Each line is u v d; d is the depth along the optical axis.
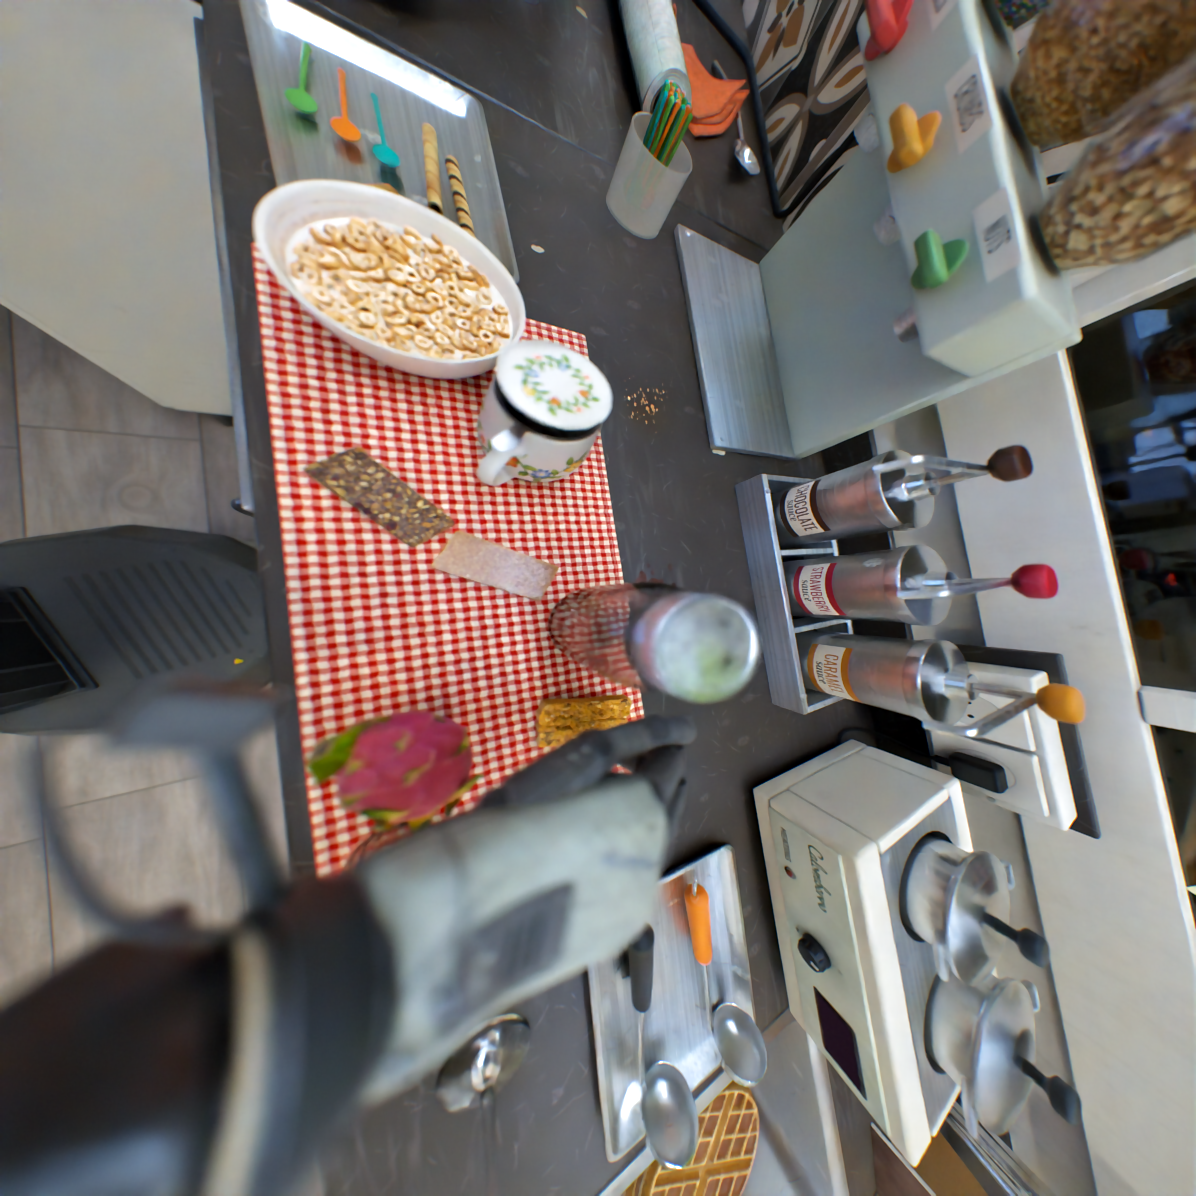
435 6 0.322
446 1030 0.087
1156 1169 0.341
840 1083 0.399
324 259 0.215
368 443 0.257
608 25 0.423
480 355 0.255
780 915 0.356
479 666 0.274
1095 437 1.573
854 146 0.452
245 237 0.239
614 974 0.295
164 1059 0.057
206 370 0.672
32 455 0.748
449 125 0.314
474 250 0.253
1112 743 0.335
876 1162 0.406
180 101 0.323
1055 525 0.351
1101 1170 0.375
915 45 0.247
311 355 0.247
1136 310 0.317
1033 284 0.214
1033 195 0.240
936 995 0.292
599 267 0.374
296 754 0.221
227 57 0.245
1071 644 0.350
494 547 0.280
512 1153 0.249
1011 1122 0.260
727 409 0.424
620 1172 0.279
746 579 0.423
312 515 0.237
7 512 0.725
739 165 0.490
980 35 0.222
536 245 0.342
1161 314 1.417
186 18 0.279
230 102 0.243
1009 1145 0.421
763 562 0.403
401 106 0.296
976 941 0.260
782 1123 0.441
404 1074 0.080
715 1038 0.310
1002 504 0.383
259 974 0.071
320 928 0.080
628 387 0.374
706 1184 0.359
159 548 0.644
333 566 0.239
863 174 0.361
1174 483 1.502
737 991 0.346
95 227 0.418
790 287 0.448
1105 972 0.356
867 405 0.383
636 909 0.130
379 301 0.228
